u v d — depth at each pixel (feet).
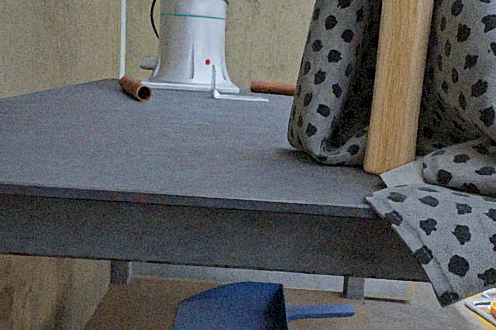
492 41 1.167
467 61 1.195
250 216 1.231
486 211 1.073
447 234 1.037
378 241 1.238
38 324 3.745
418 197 1.097
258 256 1.247
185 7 3.495
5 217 1.236
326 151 1.527
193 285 4.191
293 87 3.627
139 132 1.777
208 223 1.234
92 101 2.545
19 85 3.181
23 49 3.208
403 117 1.334
